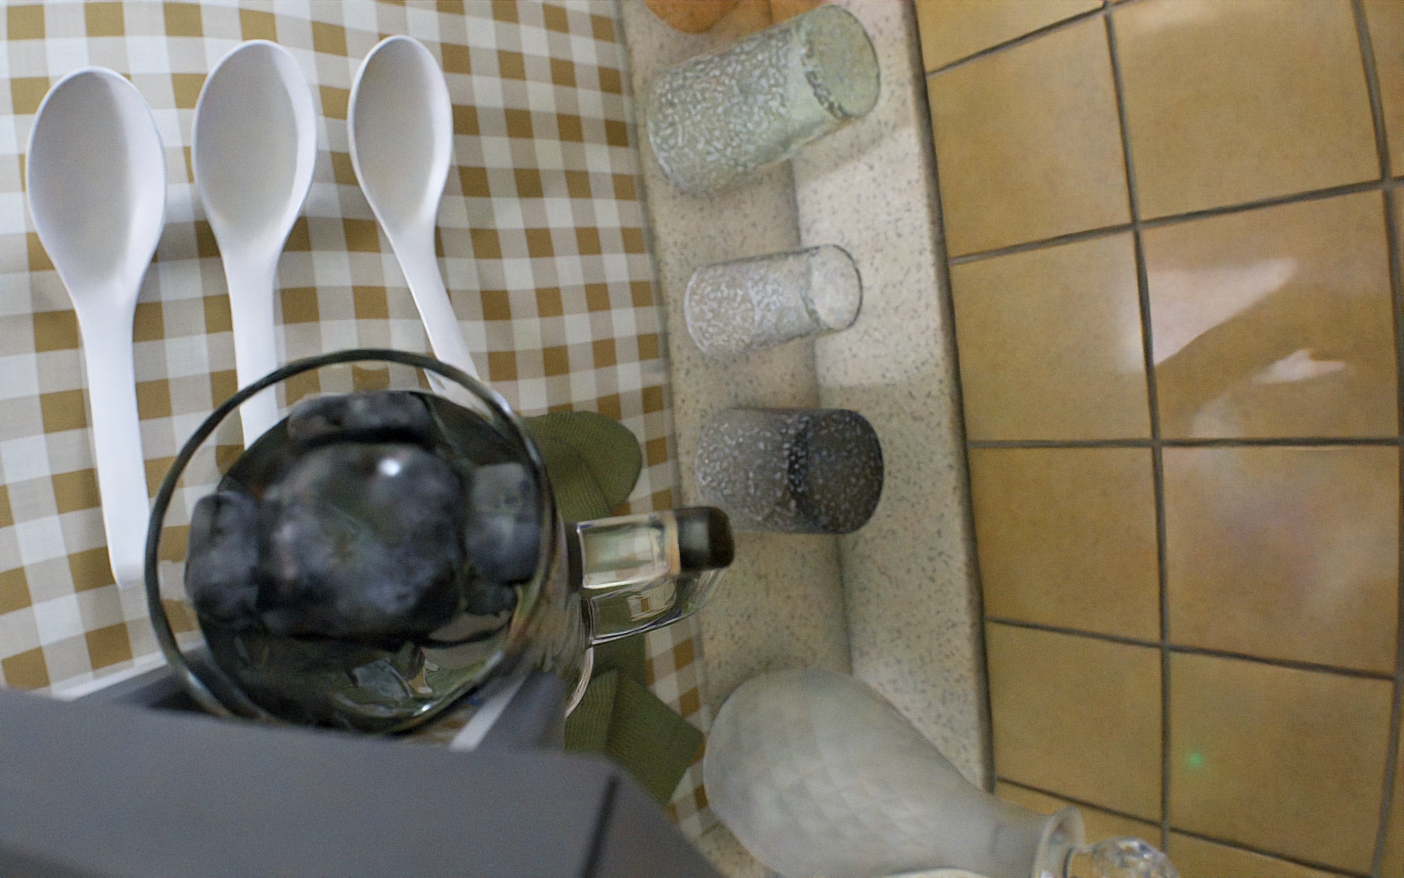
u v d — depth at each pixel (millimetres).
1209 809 382
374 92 304
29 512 247
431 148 331
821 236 502
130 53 266
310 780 55
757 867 485
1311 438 324
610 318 414
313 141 286
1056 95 384
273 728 62
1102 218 379
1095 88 369
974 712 475
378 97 307
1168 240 357
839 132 477
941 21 424
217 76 256
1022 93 398
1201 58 329
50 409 252
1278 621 345
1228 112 325
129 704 92
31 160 223
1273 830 356
